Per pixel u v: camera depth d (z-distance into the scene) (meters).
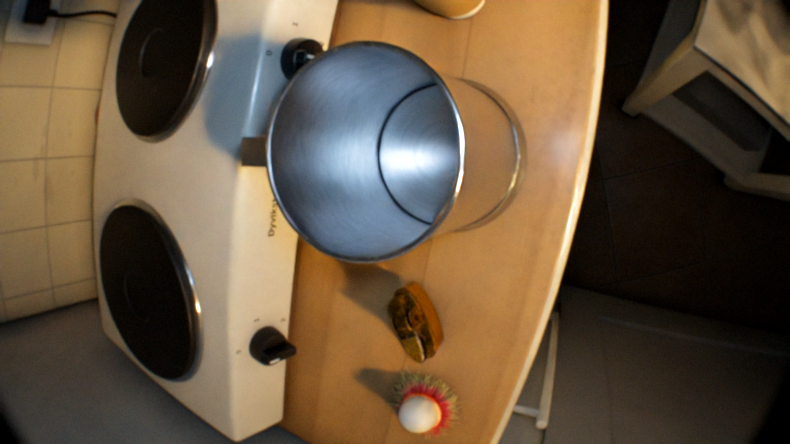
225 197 0.276
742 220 0.830
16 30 0.296
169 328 0.312
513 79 0.260
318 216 0.192
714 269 0.881
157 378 0.356
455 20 0.272
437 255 0.294
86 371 0.359
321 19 0.288
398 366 0.316
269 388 0.338
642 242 0.983
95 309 0.498
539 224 0.262
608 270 1.032
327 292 0.337
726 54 0.311
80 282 0.493
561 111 0.249
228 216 0.276
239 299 0.289
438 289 0.296
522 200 0.266
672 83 0.494
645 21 0.908
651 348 0.724
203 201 0.286
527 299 0.270
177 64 0.277
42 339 0.370
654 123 0.940
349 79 0.198
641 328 0.824
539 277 0.265
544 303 0.265
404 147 0.283
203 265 0.294
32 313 0.402
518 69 0.258
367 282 0.320
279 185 0.178
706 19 0.316
